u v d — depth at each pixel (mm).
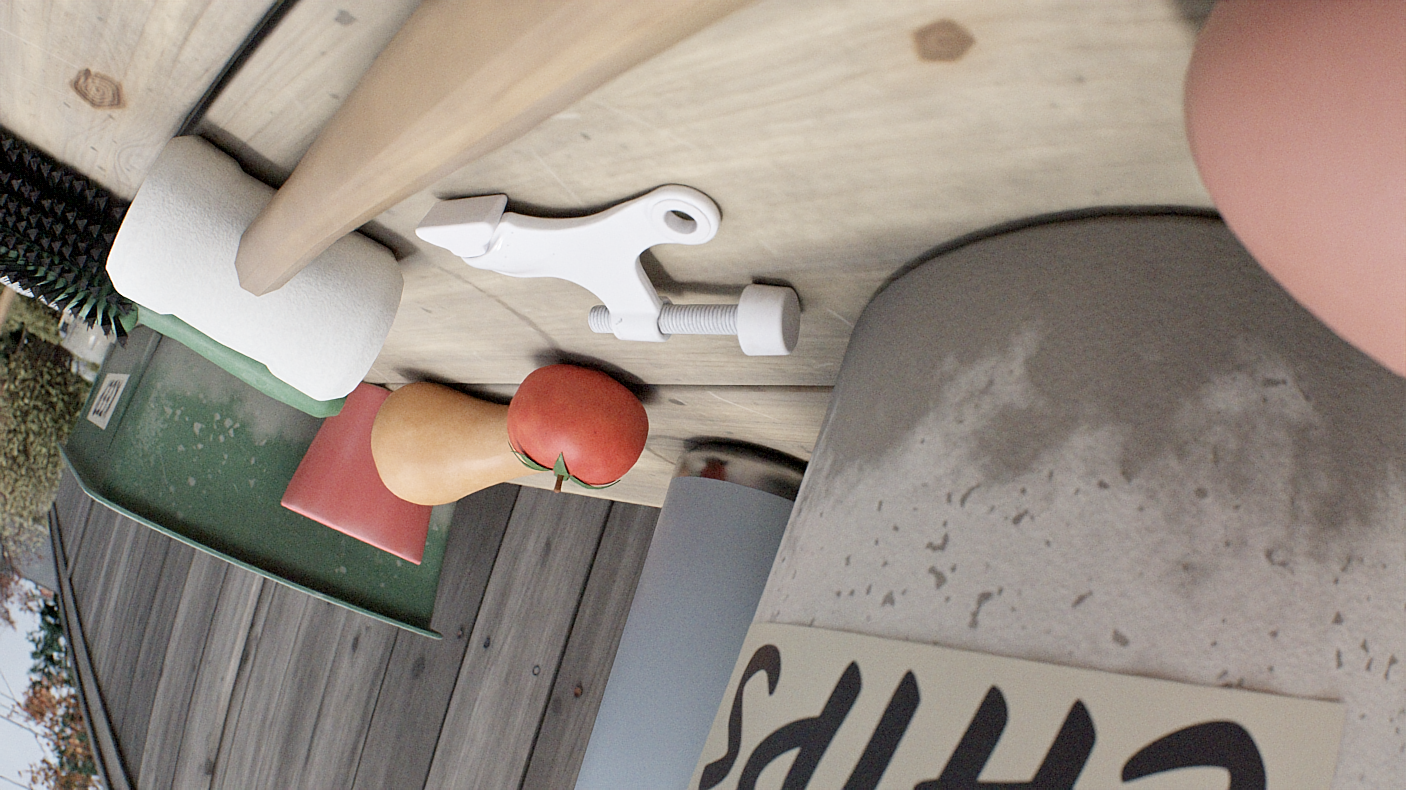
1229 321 119
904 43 125
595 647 679
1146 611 107
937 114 139
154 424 483
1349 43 51
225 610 1231
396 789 768
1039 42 113
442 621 832
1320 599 95
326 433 508
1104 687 105
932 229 174
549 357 346
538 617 737
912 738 121
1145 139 123
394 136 122
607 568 709
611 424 320
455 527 885
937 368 158
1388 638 89
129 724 1523
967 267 164
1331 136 55
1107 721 102
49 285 316
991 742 111
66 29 181
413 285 313
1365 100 51
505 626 762
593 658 675
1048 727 107
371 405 513
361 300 253
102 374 709
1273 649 95
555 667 696
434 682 799
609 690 358
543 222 216
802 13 126
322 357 251
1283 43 58
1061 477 125
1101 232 141
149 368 508
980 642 122
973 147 144
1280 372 112
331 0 152
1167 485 114
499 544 824
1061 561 119
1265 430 109
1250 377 114
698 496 369
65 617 2587
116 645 1829
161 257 213
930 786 114
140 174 284
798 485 366
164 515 484
